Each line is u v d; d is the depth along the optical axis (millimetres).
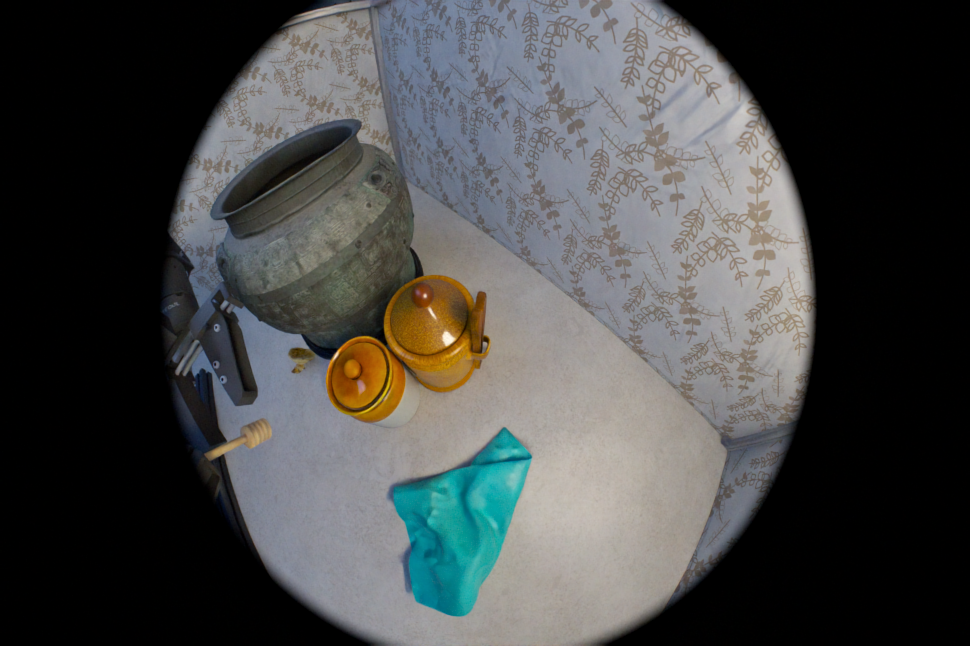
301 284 213
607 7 132
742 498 195
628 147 240
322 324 270
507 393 396
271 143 363
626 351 443
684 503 268
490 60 283
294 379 377
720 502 239
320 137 290
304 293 220
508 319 476
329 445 322
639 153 233
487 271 543
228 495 206
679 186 217
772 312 172
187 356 94
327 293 240
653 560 221
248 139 306
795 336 146
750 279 188
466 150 470
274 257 186
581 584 218
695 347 313
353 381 242
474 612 197
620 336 455
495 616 194
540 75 254
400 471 316
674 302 311
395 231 299
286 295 211
